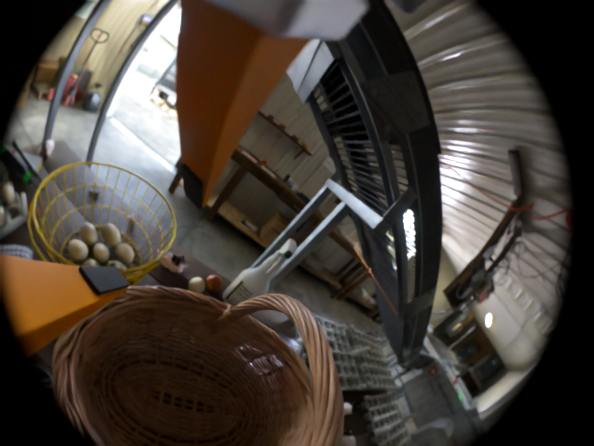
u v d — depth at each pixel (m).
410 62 0.240
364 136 0.701
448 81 0.685
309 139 2.204
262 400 0.307
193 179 0.064
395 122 0.300
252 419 0.251
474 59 0.385
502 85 0.337
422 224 0.404
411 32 0.570
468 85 0.556
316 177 2.412
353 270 2.999
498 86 0.367
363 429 0.332
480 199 1.240
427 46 0.585
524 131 0.367
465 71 0.504
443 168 1.568
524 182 0.553
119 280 0.060
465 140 0.958
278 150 2.252
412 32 0.564
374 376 0.530
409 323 0.824
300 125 2.128
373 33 0.222
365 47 0.258
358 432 0.316
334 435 0.057
